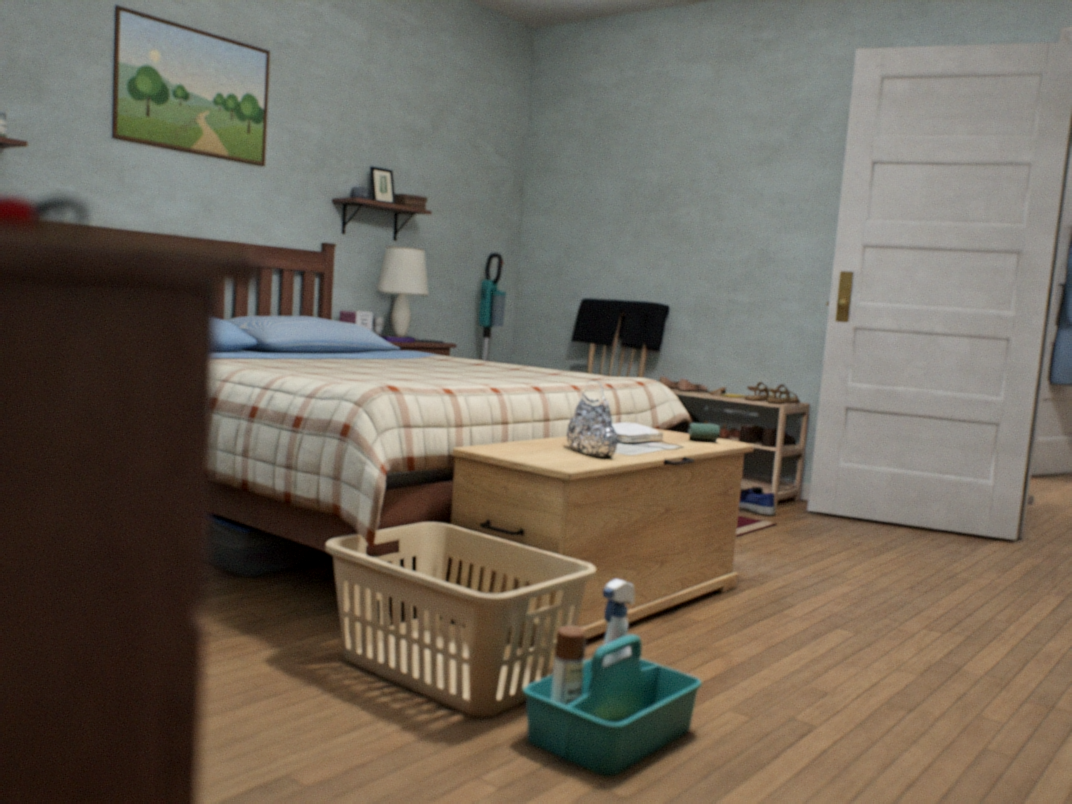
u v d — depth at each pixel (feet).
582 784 5.600
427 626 7.954
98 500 2.003
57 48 11.685
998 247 12.968
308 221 14.842
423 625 6.573
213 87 13.309
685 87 16.330
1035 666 8.210
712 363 16.185
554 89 18.089
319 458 7.748
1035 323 12.862
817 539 12.469
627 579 8.321
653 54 16.704
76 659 2.009
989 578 11.097
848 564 11.267
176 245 2.156
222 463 8.600
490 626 6.226
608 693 6.169
